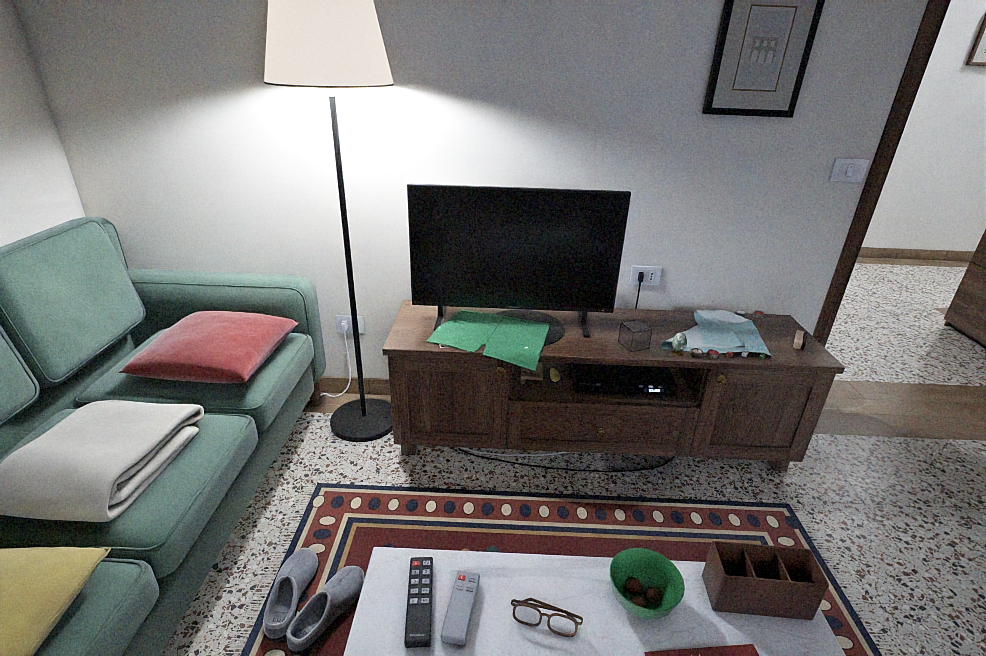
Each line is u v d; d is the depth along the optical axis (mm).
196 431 1486
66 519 1186
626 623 1012
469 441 1993
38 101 1870
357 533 1736
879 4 1694
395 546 1695
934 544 1769
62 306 1665
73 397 1842
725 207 2005
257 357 1724
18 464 1221
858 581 1635
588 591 1070
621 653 961
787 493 1957
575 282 1918
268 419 1690
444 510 1832
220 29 1785
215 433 1499
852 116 1847
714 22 1731
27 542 1183
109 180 2031
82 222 1812
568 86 1831
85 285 1765
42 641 936
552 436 1980
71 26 1795
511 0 1721
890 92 1809
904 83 1787
